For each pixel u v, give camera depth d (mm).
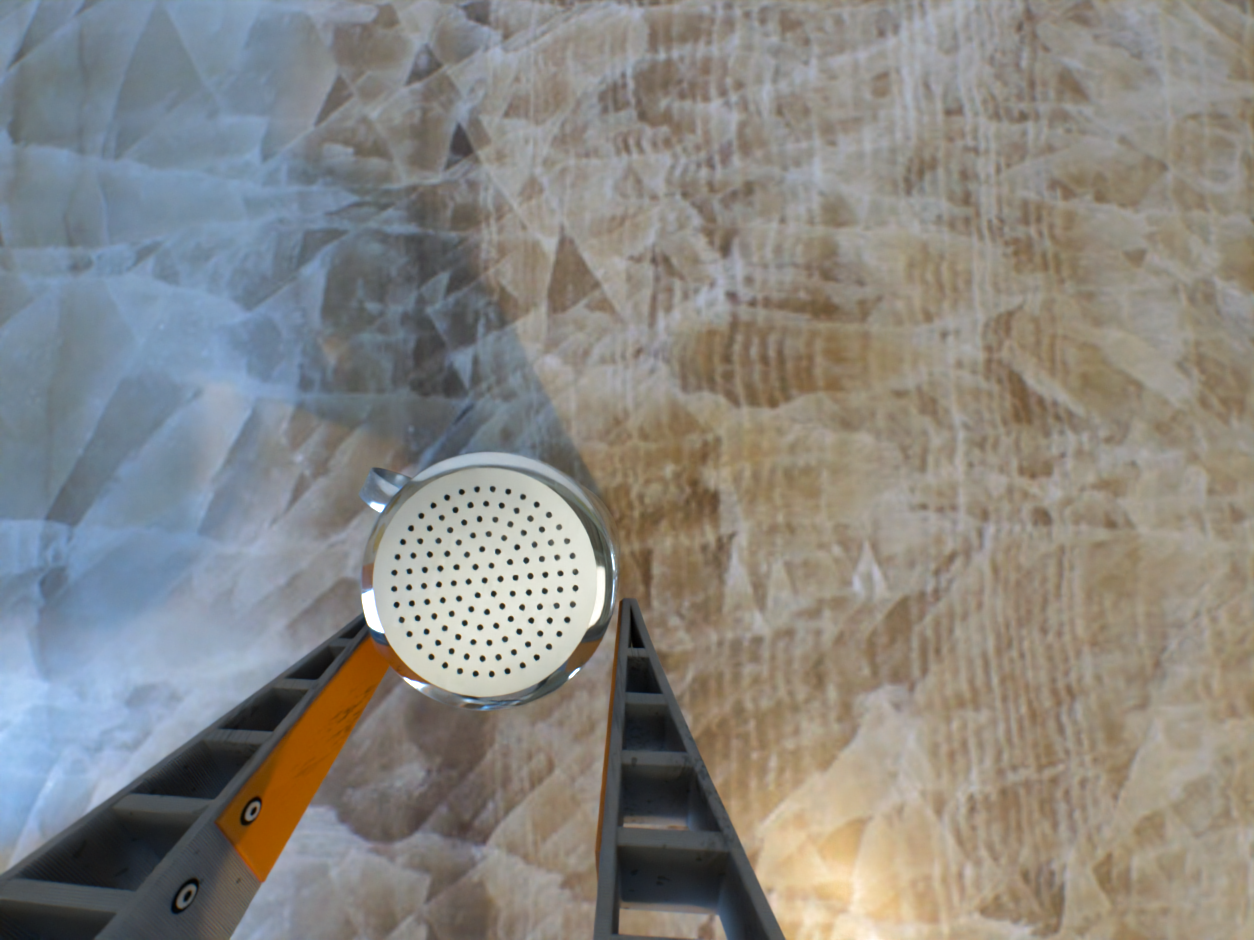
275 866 202
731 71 220
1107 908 192
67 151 226
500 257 217
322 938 199
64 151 226
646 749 104
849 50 219
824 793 198
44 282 222
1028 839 195
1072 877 193
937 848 196
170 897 69
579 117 221
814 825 198
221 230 221
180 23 229
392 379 215
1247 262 208
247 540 211
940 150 215
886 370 209
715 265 214
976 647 201
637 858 74
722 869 74
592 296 215
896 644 201
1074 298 209
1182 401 205
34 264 223
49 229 224
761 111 218
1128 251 210
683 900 79
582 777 201
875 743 199
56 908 66
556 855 199
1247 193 210
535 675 111
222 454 214
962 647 201
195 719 207
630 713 99
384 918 199
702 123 219
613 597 113
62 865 73
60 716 208
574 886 198
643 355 212
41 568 213
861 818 197
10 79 230
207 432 215
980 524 204
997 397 207
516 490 114
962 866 195
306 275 219
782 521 206
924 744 199
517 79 223
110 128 226
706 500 207
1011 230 212
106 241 223
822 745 200
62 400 218
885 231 213
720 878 75
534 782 202
